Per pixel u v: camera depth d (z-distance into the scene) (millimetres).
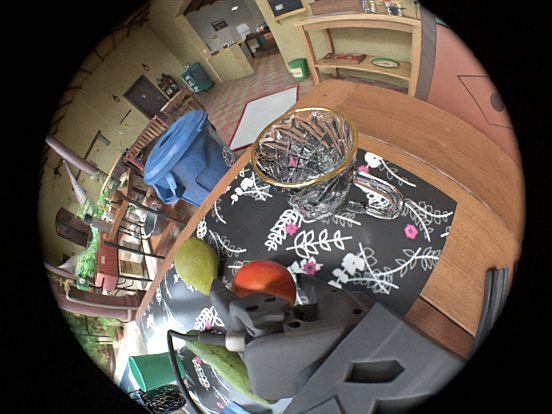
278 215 215
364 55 1036
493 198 88
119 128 3406
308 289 104
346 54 1186
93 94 1809
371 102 242
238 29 3688
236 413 88
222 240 234
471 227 102
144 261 1206
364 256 153
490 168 98
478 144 118
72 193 2515
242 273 110
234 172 292
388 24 449
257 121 1715
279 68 2480
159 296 241
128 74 2512
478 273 76
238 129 1802
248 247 212
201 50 2658
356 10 561
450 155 144
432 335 79
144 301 258
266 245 204
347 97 271
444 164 146
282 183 94
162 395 77
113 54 1472
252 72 2974
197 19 2697
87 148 2596
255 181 258
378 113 225
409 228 143
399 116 205
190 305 206
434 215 133
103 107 2449
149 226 1156
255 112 1845
